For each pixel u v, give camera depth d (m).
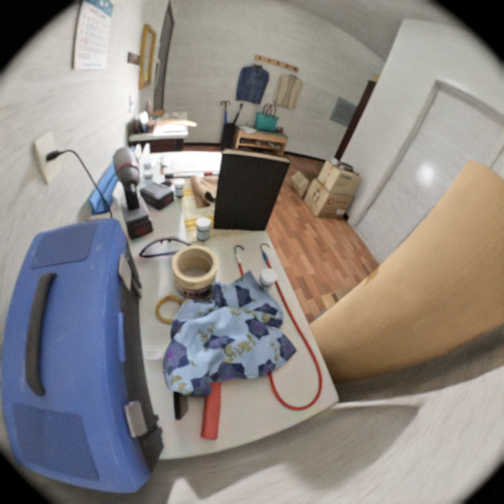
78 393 0.102
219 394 0.255
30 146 0.141
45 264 0.164
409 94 0.953
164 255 0.438
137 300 0.336
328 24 1.186
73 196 0.370
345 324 0.404
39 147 0.167
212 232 0.525
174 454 0.190
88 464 0.055
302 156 3.573
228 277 0.450
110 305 0.192
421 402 0.180
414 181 1.369
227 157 0.366
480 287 0.129
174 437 0.212
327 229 2.005
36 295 0.124
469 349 0.200
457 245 0.163
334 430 0.261
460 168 0.860
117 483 0.056
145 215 0.427
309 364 0.358
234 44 1.471
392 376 0.401
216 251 0.491
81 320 0.150
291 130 3.020
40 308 0.121
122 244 0.270
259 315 0.384
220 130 2.697
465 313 0.153
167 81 1.703
